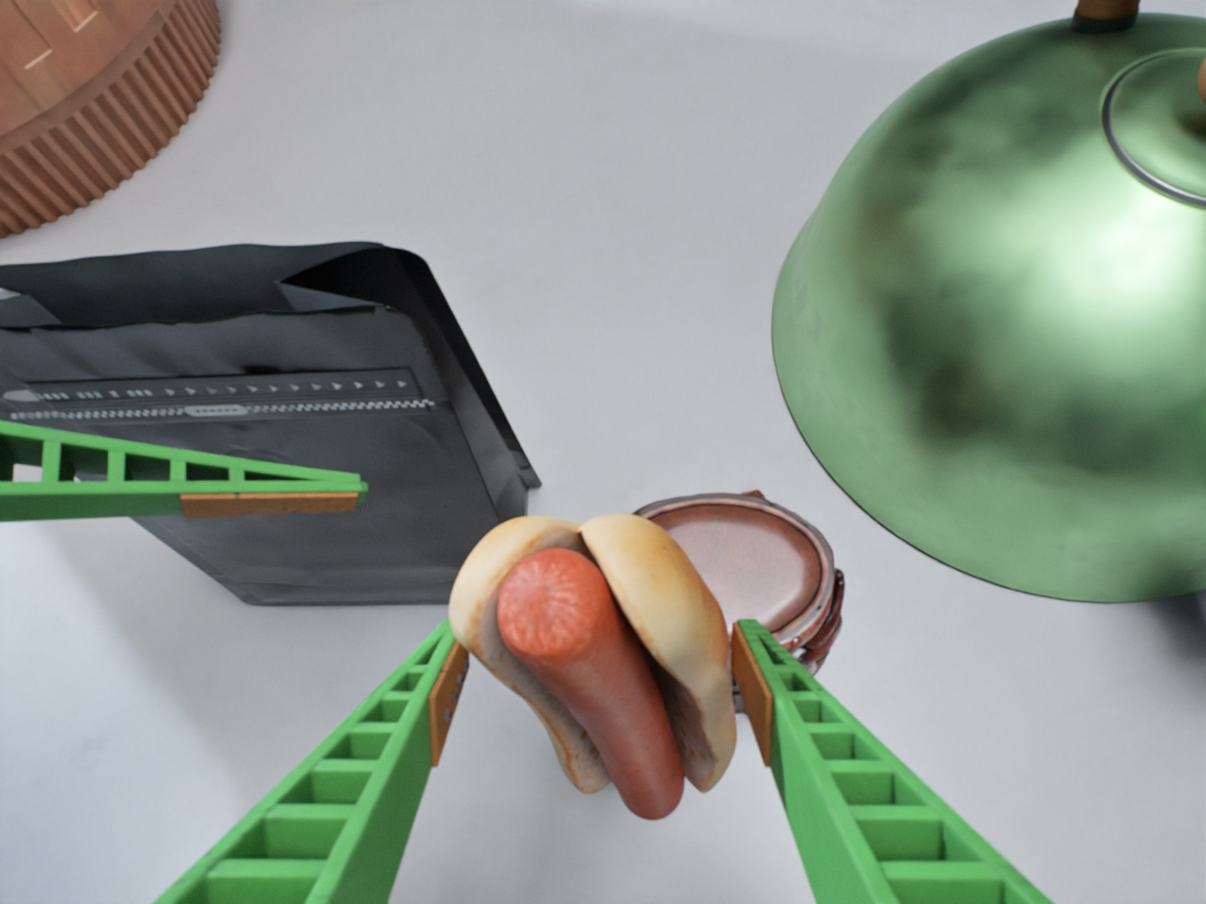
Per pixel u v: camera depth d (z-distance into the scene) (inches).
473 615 5.40
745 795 12.60
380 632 14.15
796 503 14.38
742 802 12.57
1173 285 10.14
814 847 4.18
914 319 11.65
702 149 17.74
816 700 5.10
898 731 12.76
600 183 17.62
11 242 18.50
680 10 19.48
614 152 17.93
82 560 15.21
